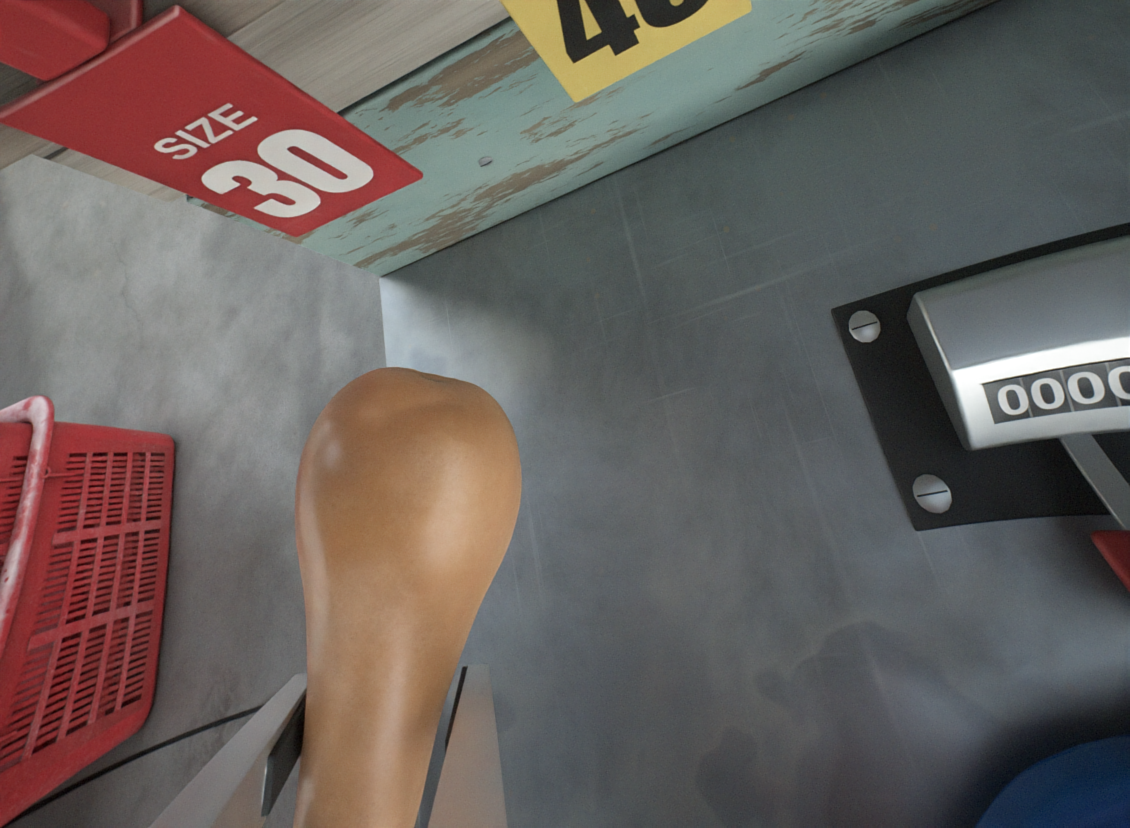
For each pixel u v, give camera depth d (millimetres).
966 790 260
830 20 303
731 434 318
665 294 350
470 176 350
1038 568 264
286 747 178
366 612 170
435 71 270
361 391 188
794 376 313
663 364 341
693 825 288
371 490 170
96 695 1341
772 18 291
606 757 307
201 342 1674
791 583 293
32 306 2007
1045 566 264
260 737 174
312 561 176
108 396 1763
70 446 1389
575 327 367
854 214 321
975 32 321
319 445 181
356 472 172
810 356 313
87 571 1495
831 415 303
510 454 192
